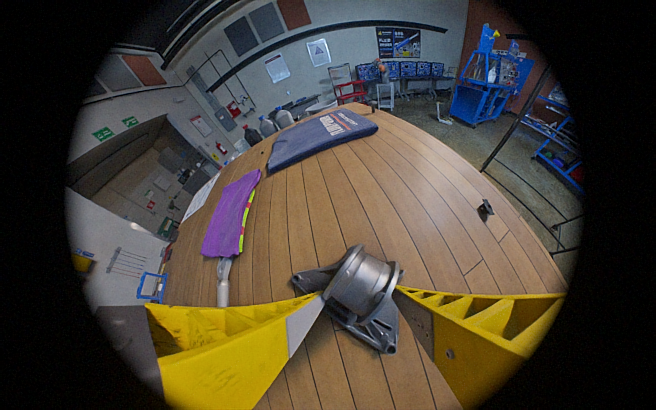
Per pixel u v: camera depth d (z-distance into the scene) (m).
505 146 0.682
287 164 0.287
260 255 0.166
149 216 1.230
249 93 2.113
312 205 0.193
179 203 2.226
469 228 0.087
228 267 0.158
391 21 0.986
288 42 1.386
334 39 1.482
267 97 2.364
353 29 1.279
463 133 1.177
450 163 0.146
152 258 0.547
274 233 0.184
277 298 0.119
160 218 1.524
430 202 0.129
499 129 0.864
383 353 0.053
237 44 1.066
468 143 1.038
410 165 0.176
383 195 0.163
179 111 1.188
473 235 0.080
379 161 0.203
